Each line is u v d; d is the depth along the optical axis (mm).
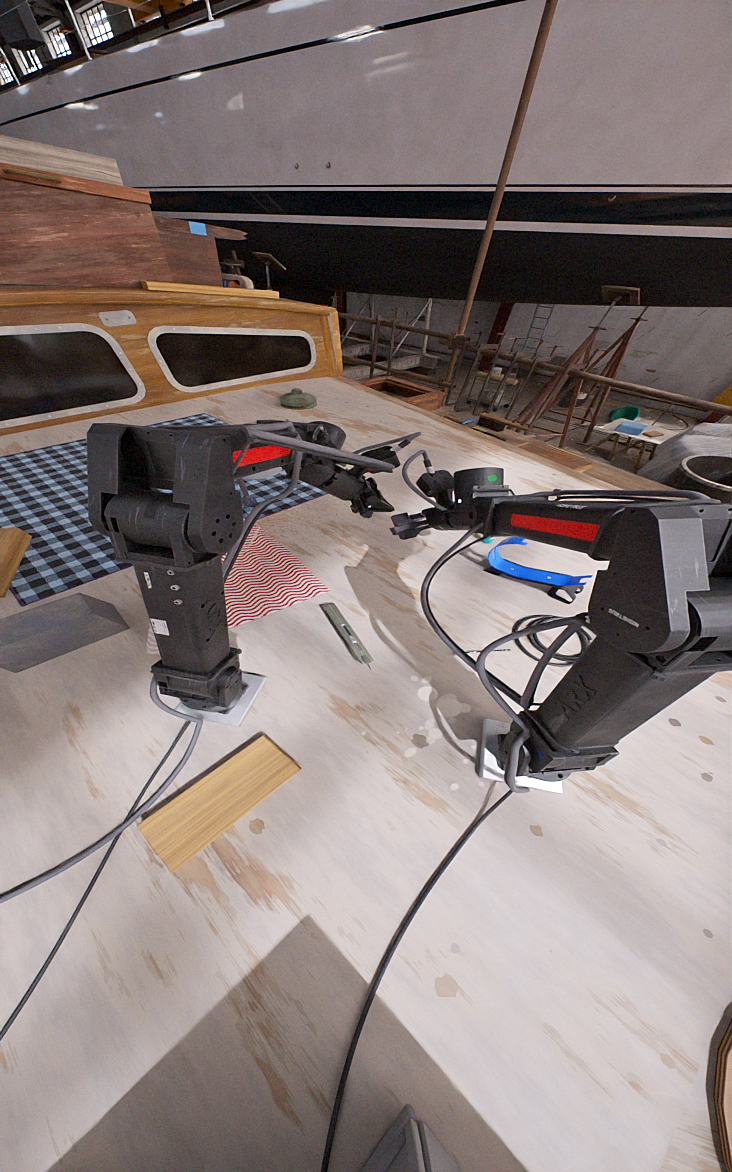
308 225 5252
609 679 238
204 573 288
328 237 5330
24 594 602
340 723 460
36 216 804
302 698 483
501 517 363
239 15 3663
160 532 241
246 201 5292
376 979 304
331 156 4291
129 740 440
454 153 3816
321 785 410
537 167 3677
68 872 351
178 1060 275
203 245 1127
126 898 339
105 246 899
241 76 4041
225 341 1890
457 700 485
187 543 247
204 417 1136
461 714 472
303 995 299
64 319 924
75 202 819
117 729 449
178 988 300
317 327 1330
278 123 4238
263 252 6208
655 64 2869
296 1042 282
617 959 317
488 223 2092
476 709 477
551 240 4306
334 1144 251
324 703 479
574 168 3587
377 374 9901
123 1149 248
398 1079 271
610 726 269
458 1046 282
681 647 183
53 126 5895
